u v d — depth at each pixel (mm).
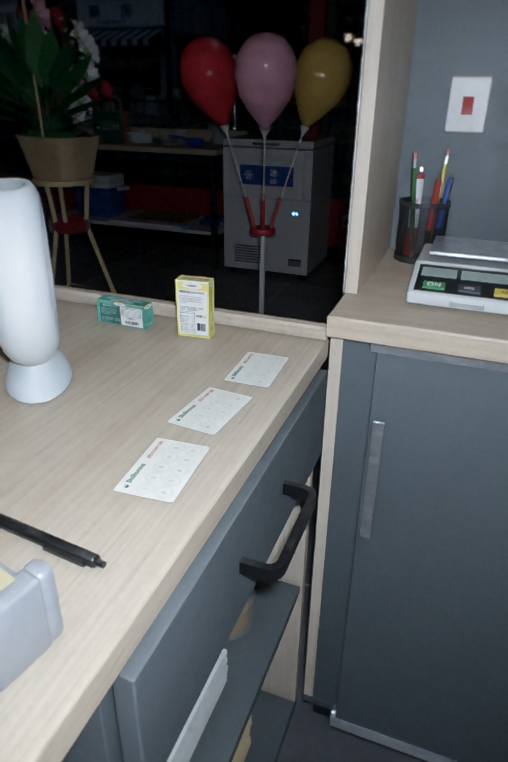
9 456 526
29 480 495
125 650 366
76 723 323
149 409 606
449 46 906
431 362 725
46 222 5196
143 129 4403
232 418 591
